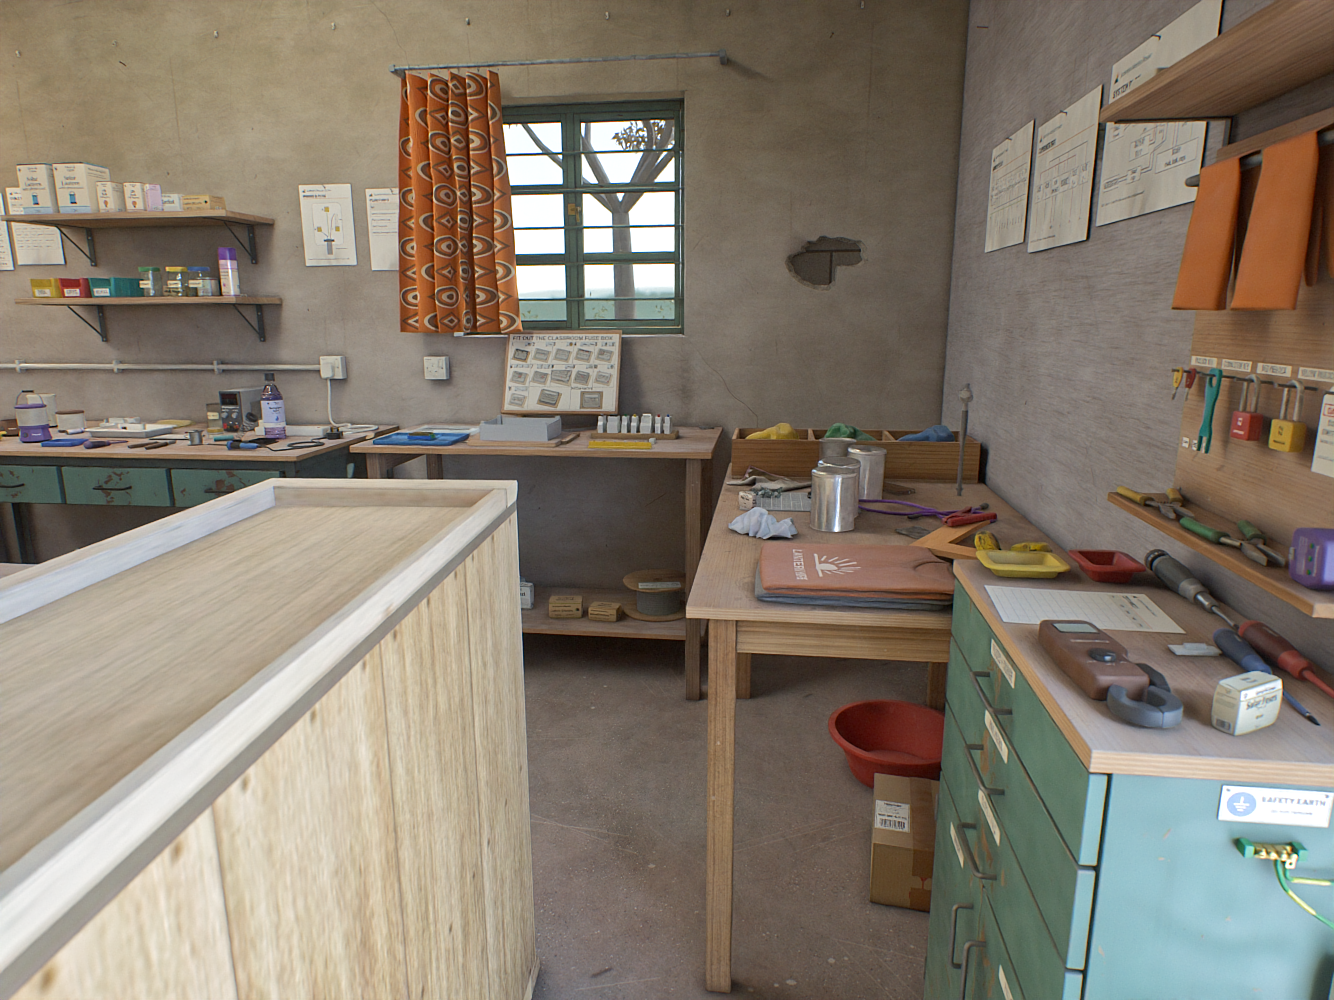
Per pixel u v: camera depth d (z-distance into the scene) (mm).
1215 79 960
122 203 3146
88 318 3470
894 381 3092
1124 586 1206
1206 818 761
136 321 3444
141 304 3356
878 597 1410
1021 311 2124
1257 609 1065
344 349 3350
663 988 1644
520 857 1517
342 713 789
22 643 828
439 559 1059
